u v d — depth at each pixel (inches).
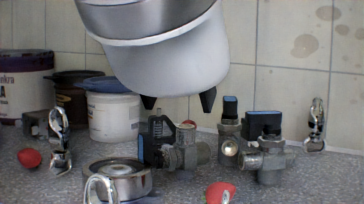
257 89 22.93
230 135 18.70
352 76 20.28
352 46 20.06
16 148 20.63
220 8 8.94
